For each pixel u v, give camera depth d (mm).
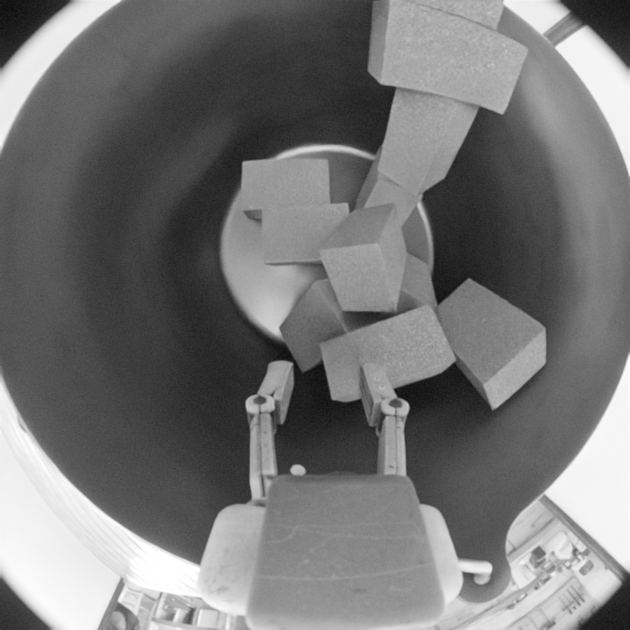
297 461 130
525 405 115
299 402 188
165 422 101
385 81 82
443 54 60
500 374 108
